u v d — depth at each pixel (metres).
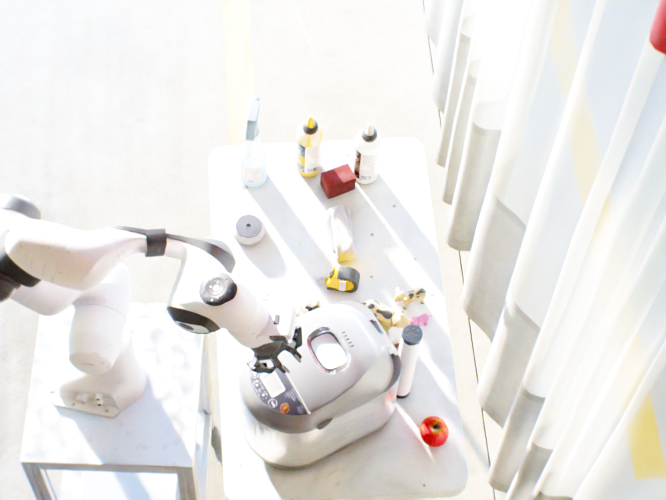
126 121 4.498
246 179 3.502
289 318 2.688
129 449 3.208
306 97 4.570
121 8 4.714
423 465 3.193
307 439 2.997
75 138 4.459
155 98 4.545
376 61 4.650
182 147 4.459
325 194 3.528
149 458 3.199
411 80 4.618
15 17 4.679
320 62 4.639
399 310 3.380
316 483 3.163
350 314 3.023
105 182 4.385
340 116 4.539
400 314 3.279
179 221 4.329
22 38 4.639
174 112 4.521
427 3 4.544
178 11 4.717
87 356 2.905
